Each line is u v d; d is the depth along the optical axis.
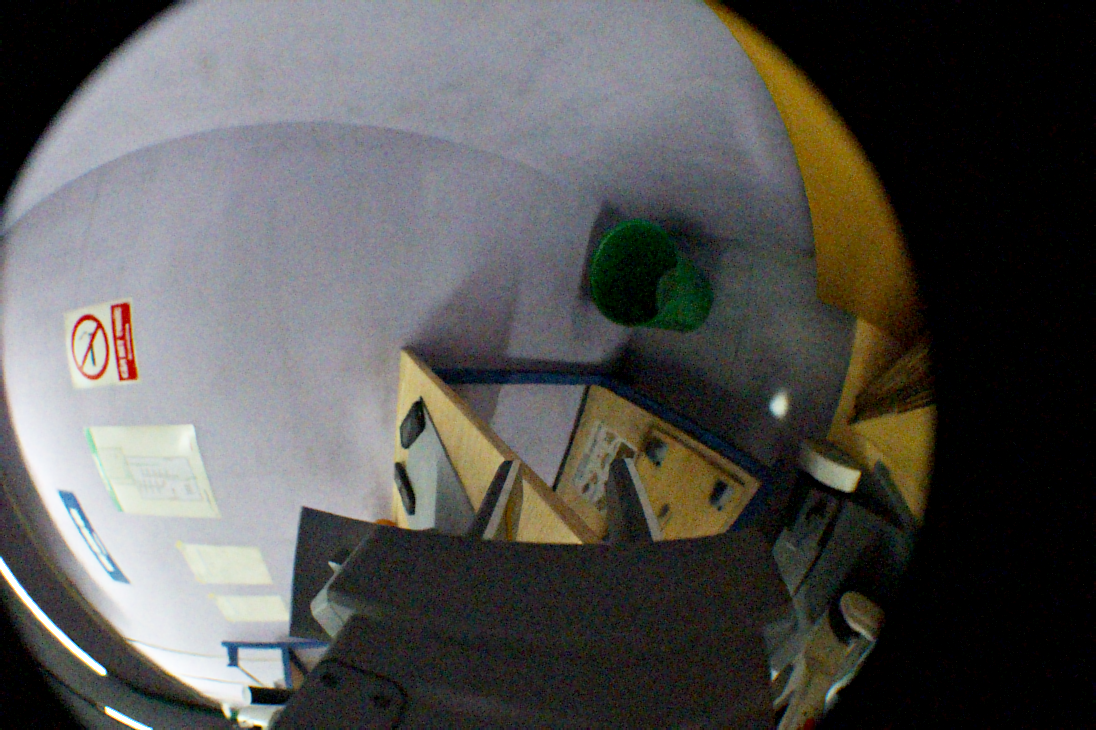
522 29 0.136
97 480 0.445
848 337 0.225
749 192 0.266
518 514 0.113
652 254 0.685
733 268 0.533
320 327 0.587
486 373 0.704
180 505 0.594
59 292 0.239
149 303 0.403
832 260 0.152
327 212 0.492
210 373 0.526
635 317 0.743
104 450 0.440
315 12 0.089
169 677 0.860
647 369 0.881
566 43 0.143
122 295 0.360
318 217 0.490
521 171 0.579
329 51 0.177
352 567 0.057
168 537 0.608
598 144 0.381
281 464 0.674
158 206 0.325
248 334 0.531
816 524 0.222
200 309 0.466
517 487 0.111
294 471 0.695
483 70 0.237
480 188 0.571
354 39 0.160
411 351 0.655
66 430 0.354
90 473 0.427
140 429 0.483
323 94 0.290
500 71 0.234
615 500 0.089
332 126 0.405
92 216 0.226
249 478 0.654
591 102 0.257
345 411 0.684
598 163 0.460
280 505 0.717
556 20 0.106
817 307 0.306
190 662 0.870
